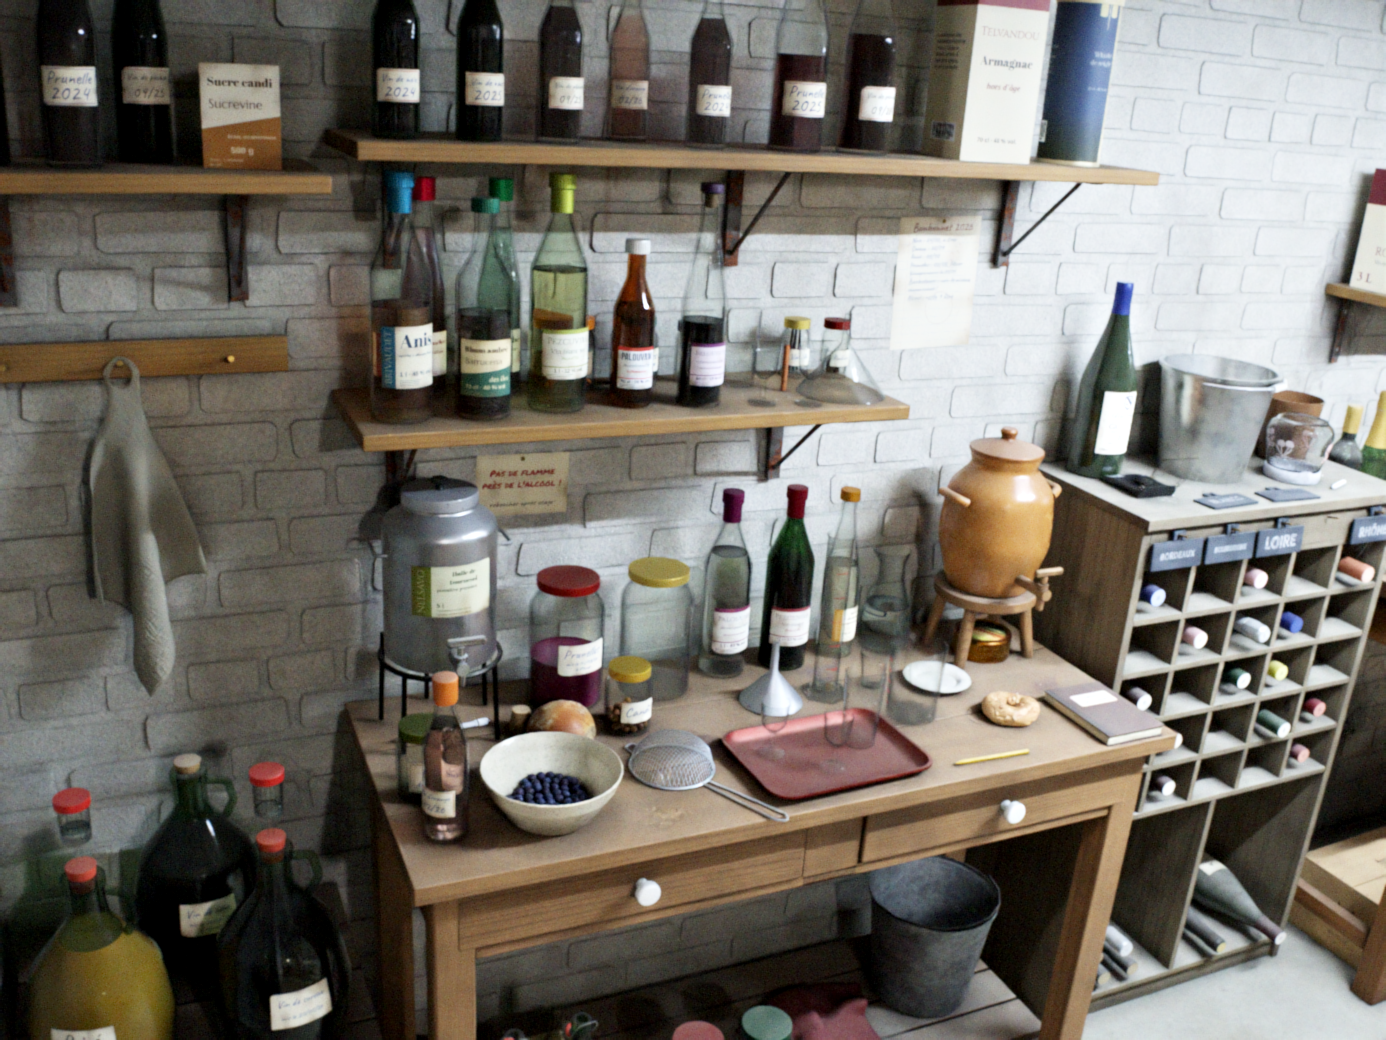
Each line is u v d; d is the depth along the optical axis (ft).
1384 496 7.621
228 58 5.266
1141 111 7.261
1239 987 8.636
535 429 5.477
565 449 6.522
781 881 5.946
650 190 6.218
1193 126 7.455
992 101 6.000
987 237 7.118
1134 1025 8.230
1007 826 6.433
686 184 6.281
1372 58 7.858
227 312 5.618
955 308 7.179
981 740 6.435
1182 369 7.447
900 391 7.236
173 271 5.457
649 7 5.918
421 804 5.578
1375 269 8.078
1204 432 7.468
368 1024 5.746
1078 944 7.069
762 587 7.306
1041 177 6.098
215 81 4.734
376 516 6.220
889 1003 7.760
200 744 6.256
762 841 5.782
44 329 5.320
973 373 7.405
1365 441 8.705
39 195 5.139
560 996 7.748
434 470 6.256
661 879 5.615
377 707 6.374
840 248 6.767
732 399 6.127
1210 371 7.933
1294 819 8.687
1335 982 8.724
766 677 6.628
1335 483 7.773
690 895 5.717
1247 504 7.216
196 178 4.589
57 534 5.638
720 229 6.455
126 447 5.425
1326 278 8.341
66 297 5.314
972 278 7.157
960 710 6.735
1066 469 7.678
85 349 5.345
